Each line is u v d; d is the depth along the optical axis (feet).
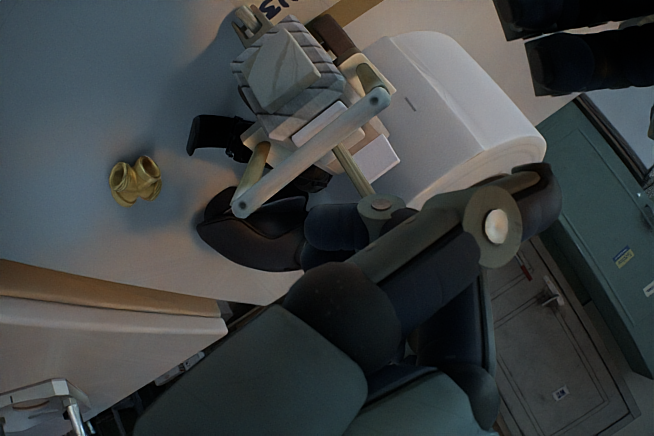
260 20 0.635
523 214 0.236
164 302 1.808
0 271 1.127
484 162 0.784
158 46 0.653
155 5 0.584
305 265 0.387
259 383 0.167
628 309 6.172
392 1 0.800
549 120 7.467
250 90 0.611
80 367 1.600
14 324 1.086
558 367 7.709
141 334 1.597
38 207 0.803
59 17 0.511
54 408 1.804
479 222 0.222
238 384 0.168
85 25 0.548
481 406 0.192
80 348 1.444
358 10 0.783
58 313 1.253
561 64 0.210
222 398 0.164
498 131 0.770
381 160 0.674
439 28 0.932
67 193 0.820
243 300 1.836
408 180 0.791
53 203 0.819
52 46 0.543
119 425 10.441
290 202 1.186
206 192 1.070
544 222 0.248
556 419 7.455
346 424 0.174
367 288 0.197
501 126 0.778
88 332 1.366
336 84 0.550
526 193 0.241
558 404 7.518
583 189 6.955
